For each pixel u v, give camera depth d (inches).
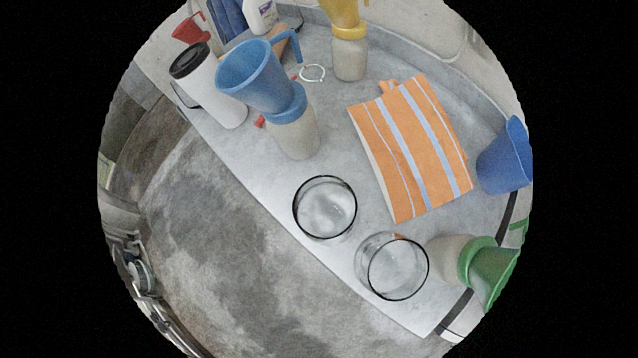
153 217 53.63
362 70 14.75
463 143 11.85
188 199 53.31
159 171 58.65
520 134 7.09
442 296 9.21
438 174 10.83
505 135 6.97
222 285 44.64
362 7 12.69
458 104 12.80
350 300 40.24
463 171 10.02
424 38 11.44
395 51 14.47
